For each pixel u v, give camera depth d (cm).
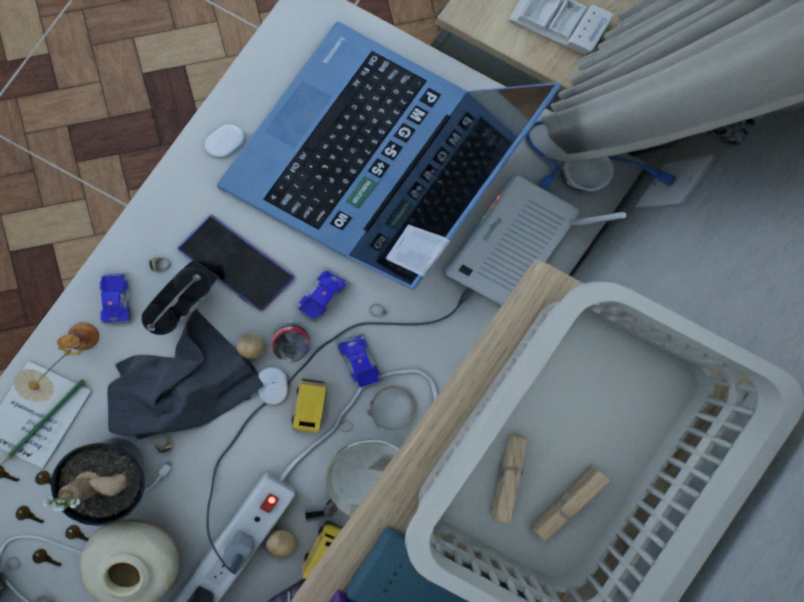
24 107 184.8
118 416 107.1
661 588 50.7
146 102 185.0
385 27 110.3
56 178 184.2
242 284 107.8
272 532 105.6
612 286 51.1
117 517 97.6
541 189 107.1
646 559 53.3
